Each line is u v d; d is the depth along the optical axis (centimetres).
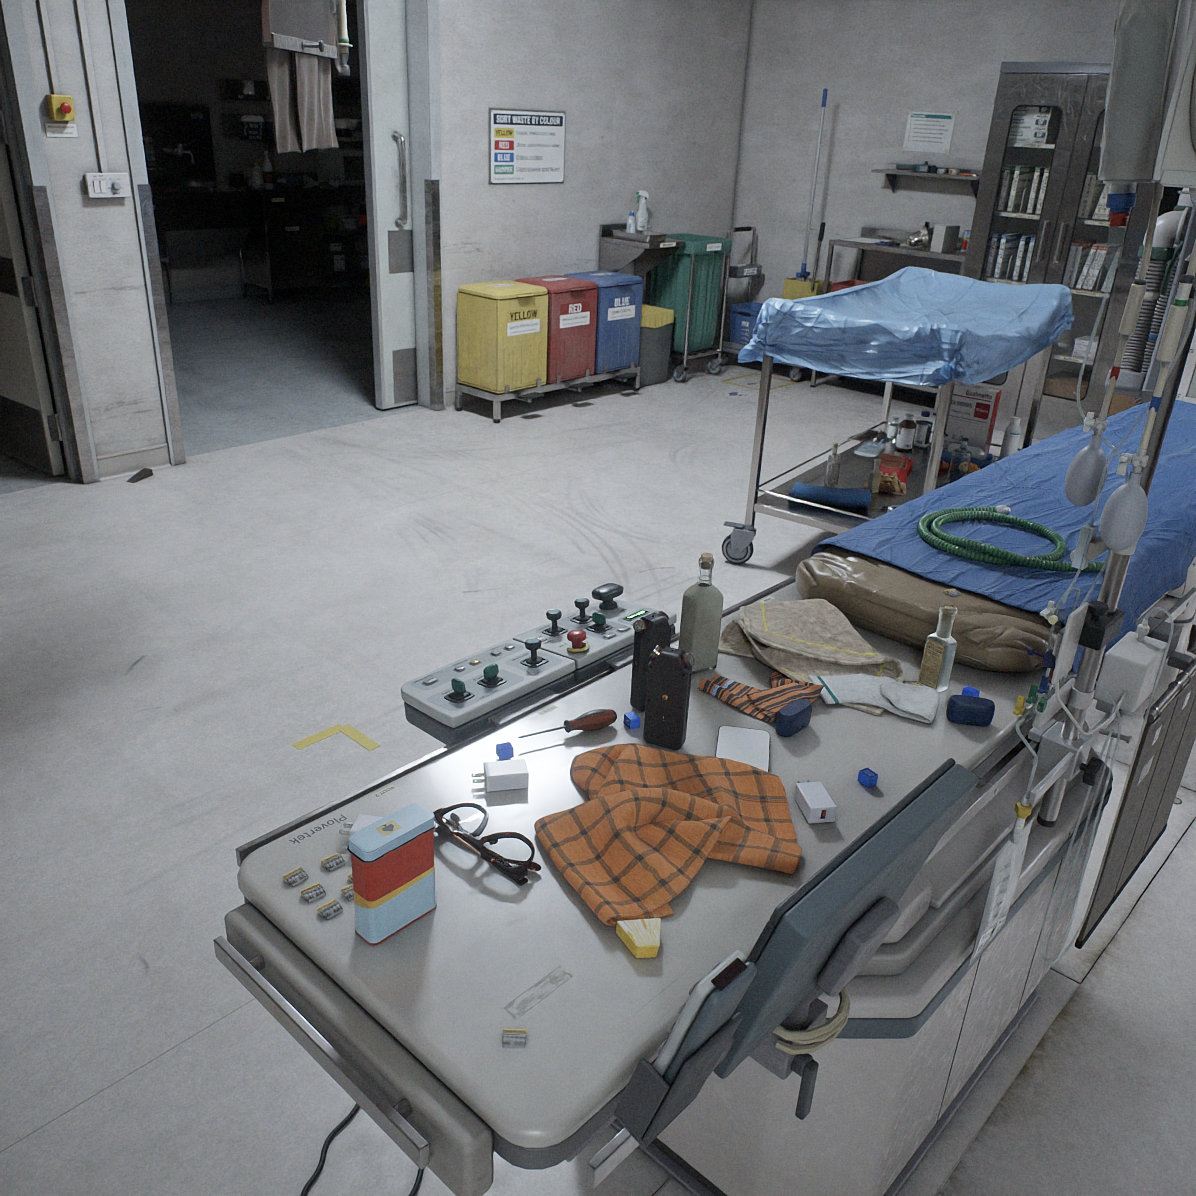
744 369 719.1
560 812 121.1
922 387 626.5
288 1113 176.5
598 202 629.2
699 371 707.5
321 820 121.6
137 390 459.2
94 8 399.8
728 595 376.2
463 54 526.8
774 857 116.5
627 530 430.9
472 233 566.9
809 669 158.9
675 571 394.1
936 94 611.5
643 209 644.8
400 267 559.5
